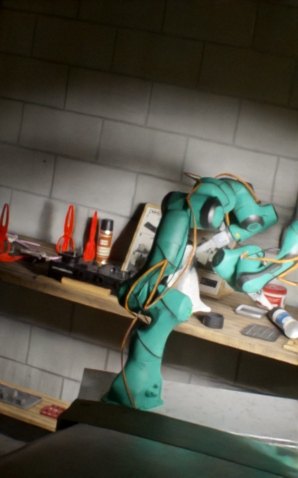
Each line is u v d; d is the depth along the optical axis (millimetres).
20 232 4729
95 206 4556
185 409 3327
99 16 4423
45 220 4667
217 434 2401
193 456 2238
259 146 4218
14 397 4517
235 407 3417
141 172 4448
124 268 4299
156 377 3320
